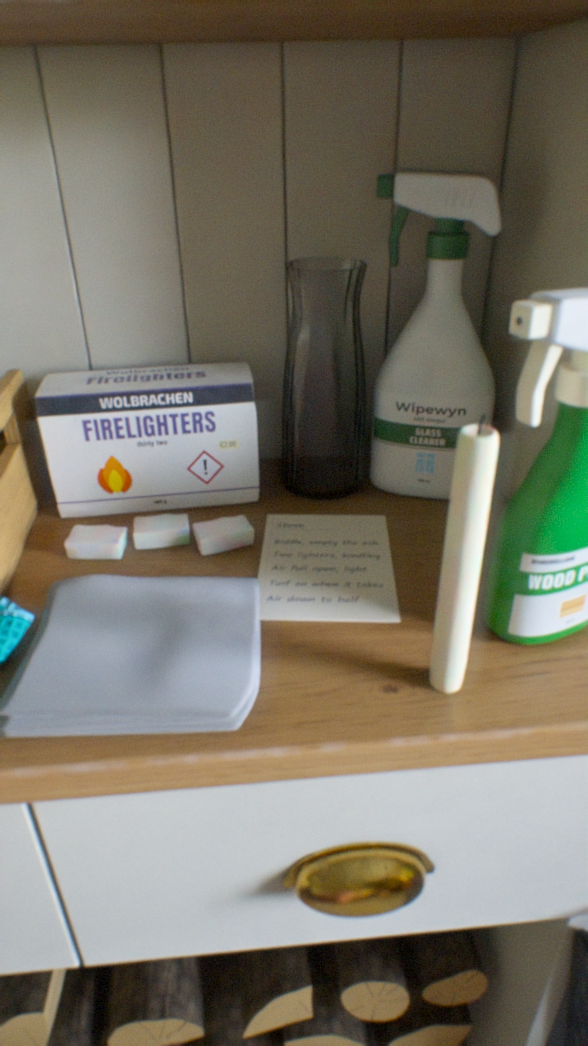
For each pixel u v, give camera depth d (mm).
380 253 613
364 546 559
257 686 423
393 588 508
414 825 437
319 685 424
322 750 383
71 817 405
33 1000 680
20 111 536
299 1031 732
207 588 487
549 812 442
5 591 514
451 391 571
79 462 586
